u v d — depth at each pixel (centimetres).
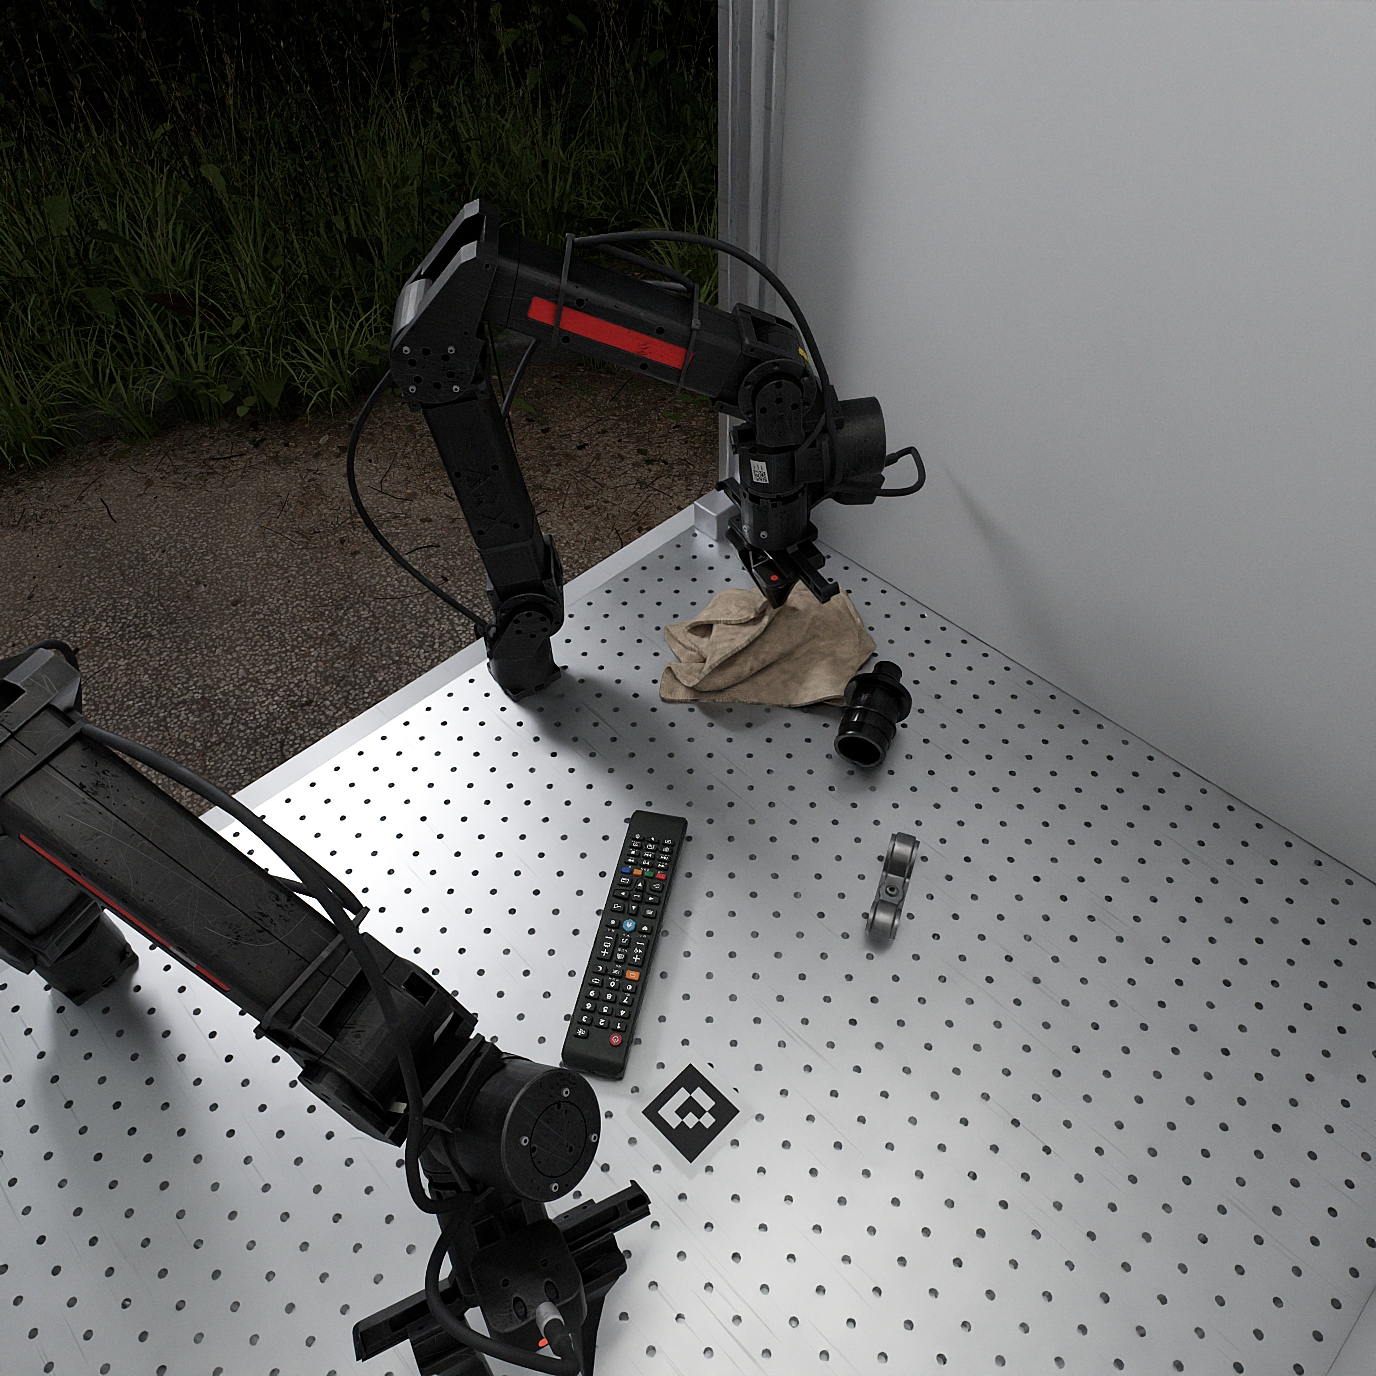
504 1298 50.0
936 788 93.3
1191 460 77.4
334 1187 72.8
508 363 291.4
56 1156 74.6
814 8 80.1
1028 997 80.4
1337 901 85.2
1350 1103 74.6
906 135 80.2
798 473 84.6
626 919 83.4
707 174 269.1
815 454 83.5
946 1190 71.5
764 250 95.5
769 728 98.3
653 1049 78.5
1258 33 60.0
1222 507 77.7
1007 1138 73.7
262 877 52.3
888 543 107.2
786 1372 64.9
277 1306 68.1
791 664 102.4
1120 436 80.7
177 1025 80.8
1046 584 94.4
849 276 91.9
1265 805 89.8
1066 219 74.5
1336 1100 74.7
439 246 74.1
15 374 282.7
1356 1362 61.2
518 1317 49.2
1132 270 72.9
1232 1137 73.3
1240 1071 76.3
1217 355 71.8
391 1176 73.1
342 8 376.9
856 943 83.7
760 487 86.1
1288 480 72.9
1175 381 75.0
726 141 88.5
